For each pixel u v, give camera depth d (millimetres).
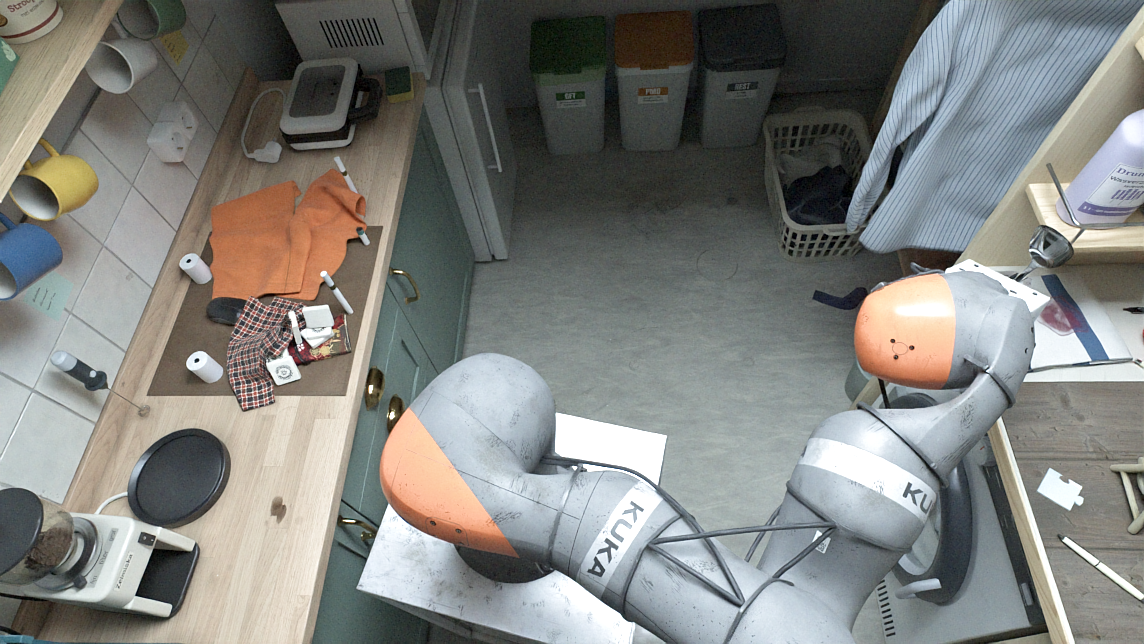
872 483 651
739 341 2224
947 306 689
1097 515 1005
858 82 2732
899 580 1504
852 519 649
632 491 716
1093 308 1165
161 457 1215
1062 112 1053
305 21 1644
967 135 1122
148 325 1350
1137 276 1204
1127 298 1185
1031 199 1050
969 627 1287
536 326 2342
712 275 2371
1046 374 1129
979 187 1200
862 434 674
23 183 974
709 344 2231
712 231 2470
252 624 1061
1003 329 662
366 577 1102
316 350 1294
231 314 1348
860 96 2741
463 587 1077
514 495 716
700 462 2028
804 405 2085
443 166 1988
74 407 1175
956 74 986
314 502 1155
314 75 1623
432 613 1382
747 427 2069
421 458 738
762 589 614
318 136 1559
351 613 1300
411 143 1618
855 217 1264
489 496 717
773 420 2071
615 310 2340
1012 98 1037
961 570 1279
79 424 1186
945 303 691
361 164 1573
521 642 1689
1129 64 861
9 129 865
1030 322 680
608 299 2367
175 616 1081
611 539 683
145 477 1197
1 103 896
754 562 1865
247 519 1152
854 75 2712
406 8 1595
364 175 1553
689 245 2449
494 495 717
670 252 2442
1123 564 968
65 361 1079
